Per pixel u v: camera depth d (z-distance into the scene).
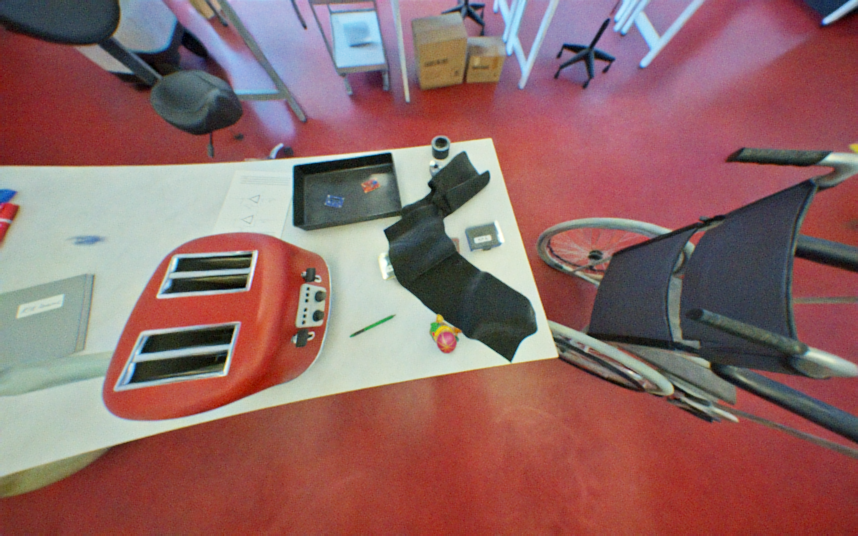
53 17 0.819
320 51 2.002
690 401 0.819
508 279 0.552
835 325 1.242
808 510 1.018
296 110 1.636
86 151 1.602
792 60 1.856
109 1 0.882
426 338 0.505
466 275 0.550
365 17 1.871
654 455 1.048
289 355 0.382
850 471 1.062
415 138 1.688
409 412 1.089
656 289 0.608
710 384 0.711
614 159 1.610
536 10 2.181
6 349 0.499
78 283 0.540
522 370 1.150
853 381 1.165
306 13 2.159
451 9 2.011
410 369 0.484
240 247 0.378
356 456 1.036
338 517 0.975
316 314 0.440
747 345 0.421
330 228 0.601
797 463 1.061
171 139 1.655
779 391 0.464
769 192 1.500
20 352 0.496
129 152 1.609
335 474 1.017
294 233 0.595
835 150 1.588
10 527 1.014
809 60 1.847
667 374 0.748
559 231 1.008
